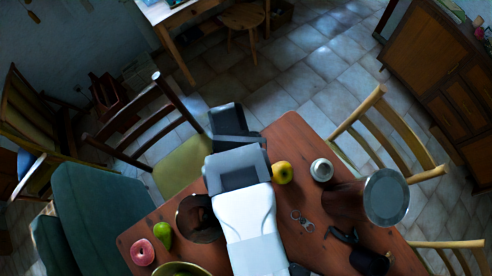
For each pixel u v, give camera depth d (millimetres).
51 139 1060
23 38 723
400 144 1283
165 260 499
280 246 151
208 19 1838
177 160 922
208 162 217
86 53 1238
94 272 438
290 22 1814
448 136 1092
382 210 271
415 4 812
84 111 1550
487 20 556
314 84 1528
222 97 1549
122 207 802
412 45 1025
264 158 221
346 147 1322
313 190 548
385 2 1931
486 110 678
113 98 1419
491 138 690
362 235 480
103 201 697
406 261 420
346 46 1658
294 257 481
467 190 1034
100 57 1366
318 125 1401
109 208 705
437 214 1032
